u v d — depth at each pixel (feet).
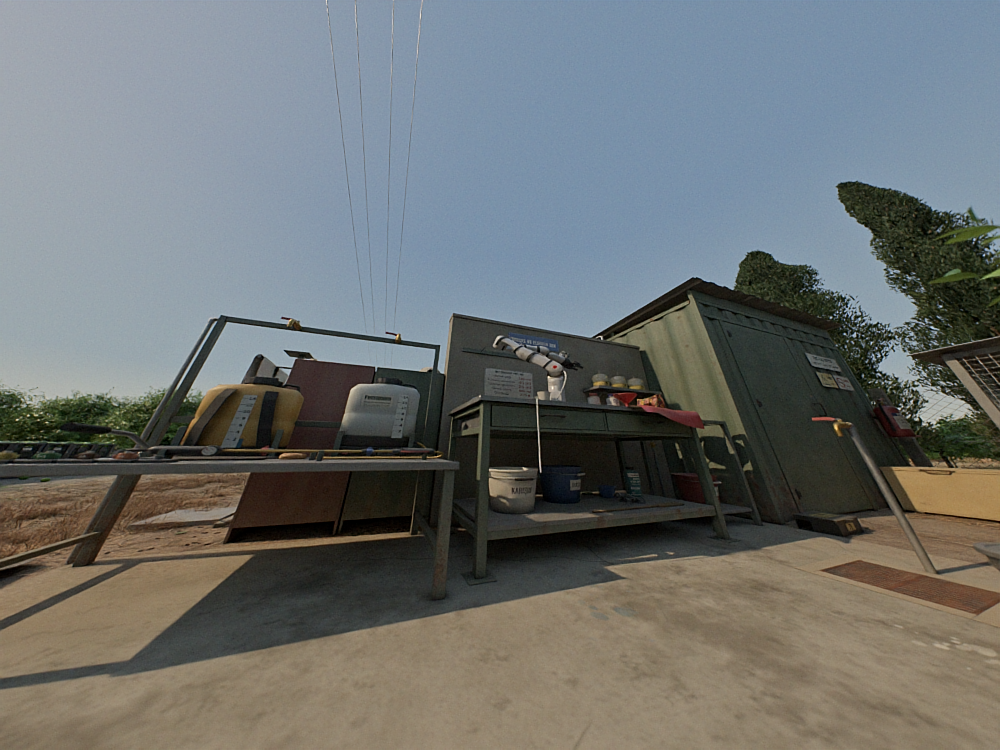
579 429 4.475
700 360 7.794
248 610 2.490
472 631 2.233
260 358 6.470
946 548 4.289
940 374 12.924
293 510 4.637
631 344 10.158
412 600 2.680
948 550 4.205
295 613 2.452
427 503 5.389
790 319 10.207
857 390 9.841
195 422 3.824
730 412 6.804
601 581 3.105
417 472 5.553
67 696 1.621
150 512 5.832
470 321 7.493
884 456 8.435
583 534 4.827
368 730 1.443
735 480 6.511
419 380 6.369
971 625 2.374
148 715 1.511
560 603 2.652
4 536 4.221
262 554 3.789
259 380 4.302
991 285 12.477
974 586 3.055
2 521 4.903
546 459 6.597
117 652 1.969
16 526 4.857
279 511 4.569
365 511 4.983
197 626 2.262
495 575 3.227
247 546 4.088
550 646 2.071
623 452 6.946
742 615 2.487
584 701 1.621
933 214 14.785
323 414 5.386
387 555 3.797
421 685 1.720
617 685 1.734
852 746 1.387
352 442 4.341
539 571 3.344
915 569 3.507
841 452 7.611
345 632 2.206
